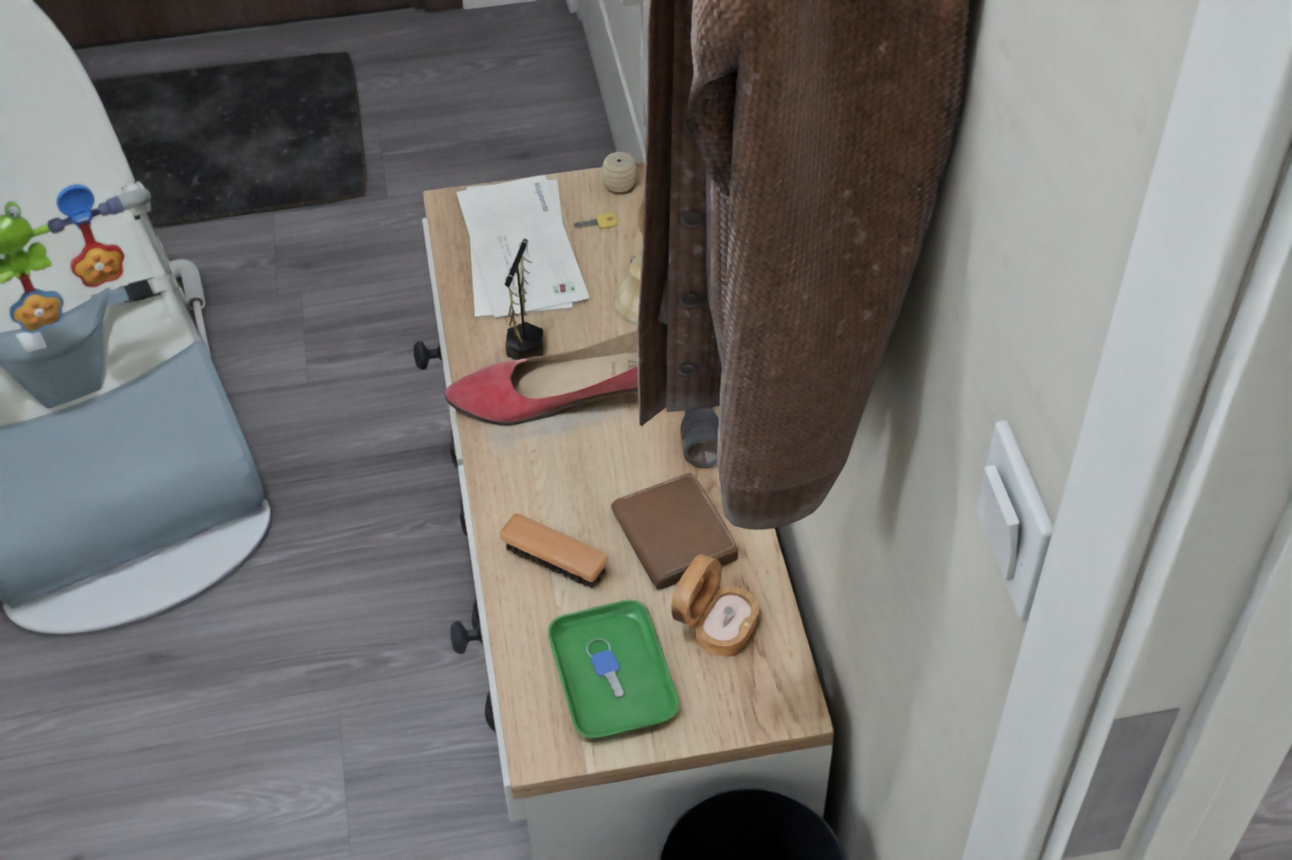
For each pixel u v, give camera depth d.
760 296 1.044
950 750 1.225
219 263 2.656
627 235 1.982
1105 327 0.816
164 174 2.788
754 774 1.578
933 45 0.943
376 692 2.138
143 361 2.225
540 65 2.973
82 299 2.223
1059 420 0.899
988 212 0.963
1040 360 0.914
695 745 1.537
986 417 1.023
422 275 2.631
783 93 0.931
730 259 1.030
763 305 1.050
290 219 2.721
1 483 2.151
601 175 2.052
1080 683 0.891
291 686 2.146
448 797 2.040
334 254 2.665
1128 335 0.757
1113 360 0.779
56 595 2.228
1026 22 0.860
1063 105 0.827
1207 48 0.642
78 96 2.262
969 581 1.112
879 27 0.955
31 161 2.241
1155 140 0.729
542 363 1.830
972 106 0.963
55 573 2.183
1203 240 0.669
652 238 1.136
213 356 2.525
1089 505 0.837
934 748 1.270
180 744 2.094
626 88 2.576
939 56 0.947
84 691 2.146
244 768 2.070
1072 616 0.886
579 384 1.800
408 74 2.962
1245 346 0.675
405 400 2.461
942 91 0.965
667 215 1.137
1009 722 1.026
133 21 2.998
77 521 2.163
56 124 2.254
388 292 2.608
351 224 2.710
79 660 2.177
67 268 2.226
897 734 1.385
